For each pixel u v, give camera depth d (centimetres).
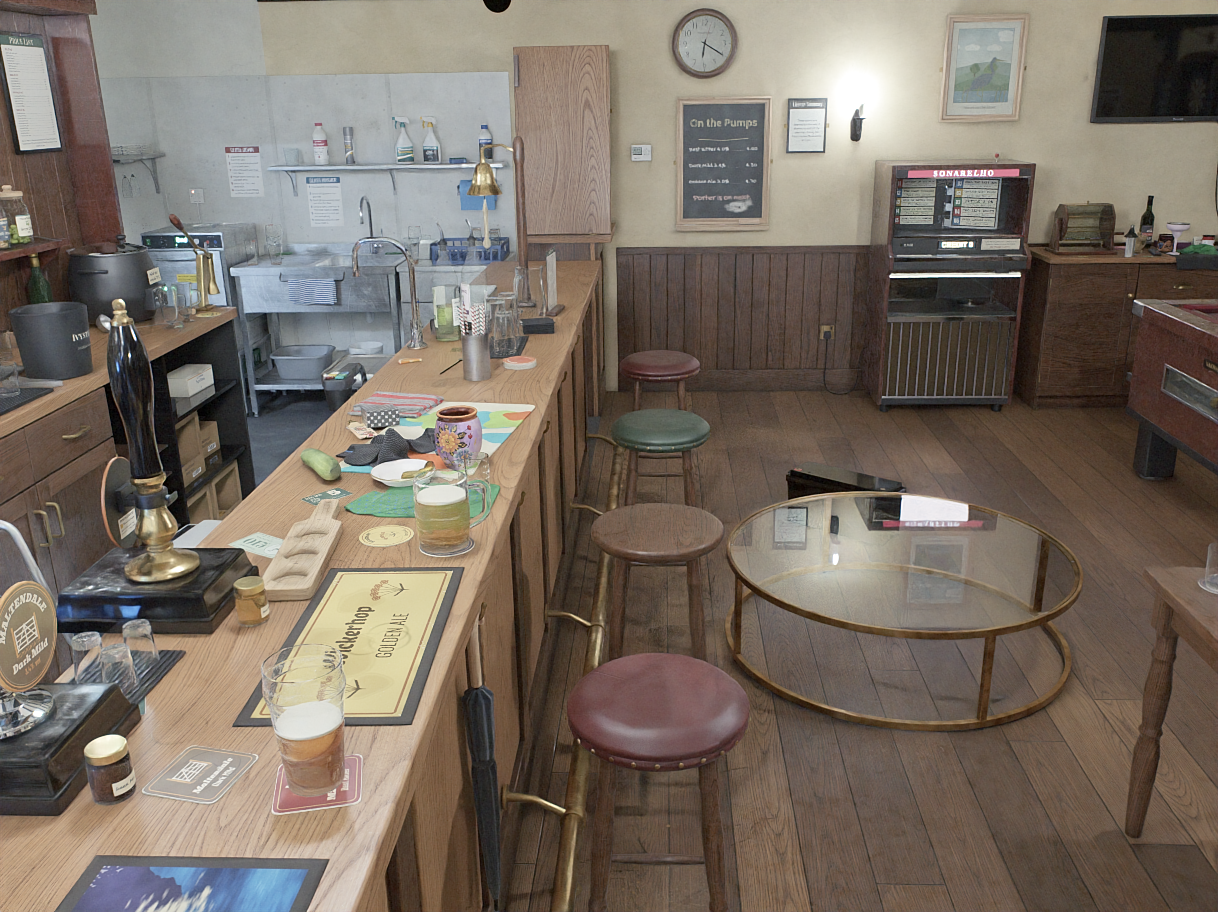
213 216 660.1
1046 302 610.2
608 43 618.0
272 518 195.1
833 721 320.8
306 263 625.9
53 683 128.7
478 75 626.4
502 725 247.8
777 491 508.0
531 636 302.3
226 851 108.3
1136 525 461.6
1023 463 540.9
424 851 166.8
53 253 385.1
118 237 399.9
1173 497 492.6
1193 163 626.0
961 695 333.5
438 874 177.2
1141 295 604.5
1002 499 493.5
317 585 167.2
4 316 378.1
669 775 296.5
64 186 416.0
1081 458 546.9
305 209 656.3
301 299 611.0
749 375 678.2
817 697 333.7
